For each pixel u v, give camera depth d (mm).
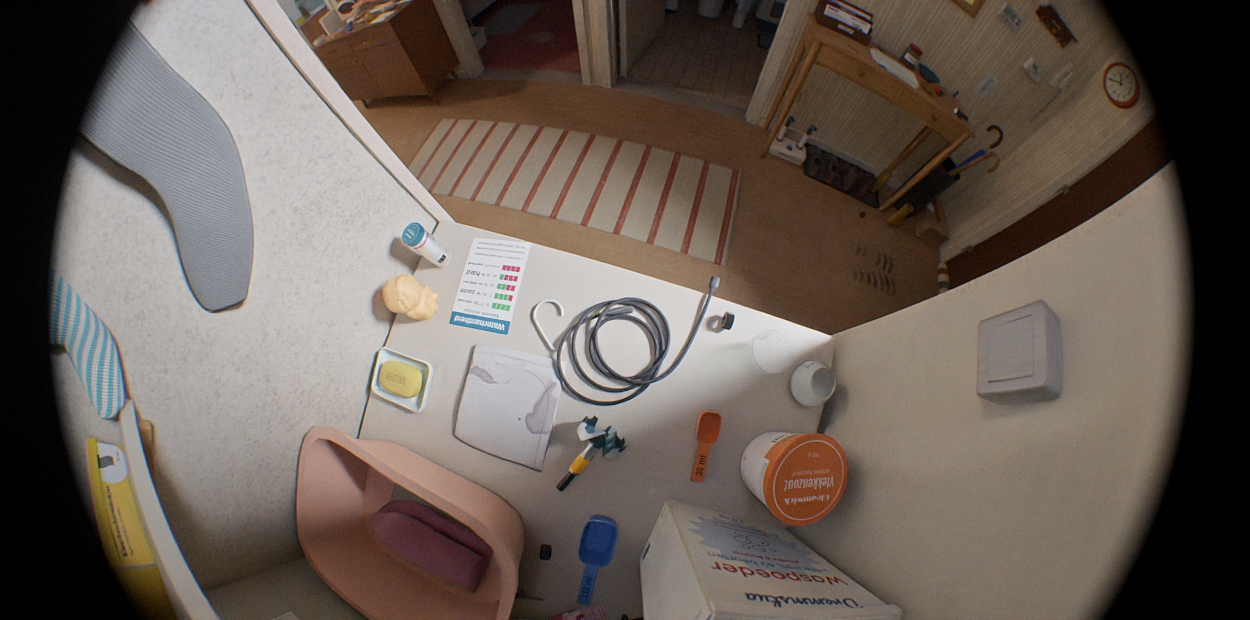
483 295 473
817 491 287
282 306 252
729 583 184
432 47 1402
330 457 323
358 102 1907
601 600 353
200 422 129
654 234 1457
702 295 469
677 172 1548
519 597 346
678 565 236
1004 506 95
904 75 746
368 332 423
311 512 273
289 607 149
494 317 464
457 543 330
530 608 347
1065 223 445
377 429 419
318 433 288
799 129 1554
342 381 379
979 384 147
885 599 160
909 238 1463
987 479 126
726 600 157
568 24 2008
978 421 160
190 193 84
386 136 1729
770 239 1453
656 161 1568
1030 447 93
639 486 402
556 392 429
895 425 277
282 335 258
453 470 406
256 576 146
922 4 512
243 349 198
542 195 1524
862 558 226
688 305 465
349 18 1088
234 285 163
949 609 87
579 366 440
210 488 123
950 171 1031
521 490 400
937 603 103
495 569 362
